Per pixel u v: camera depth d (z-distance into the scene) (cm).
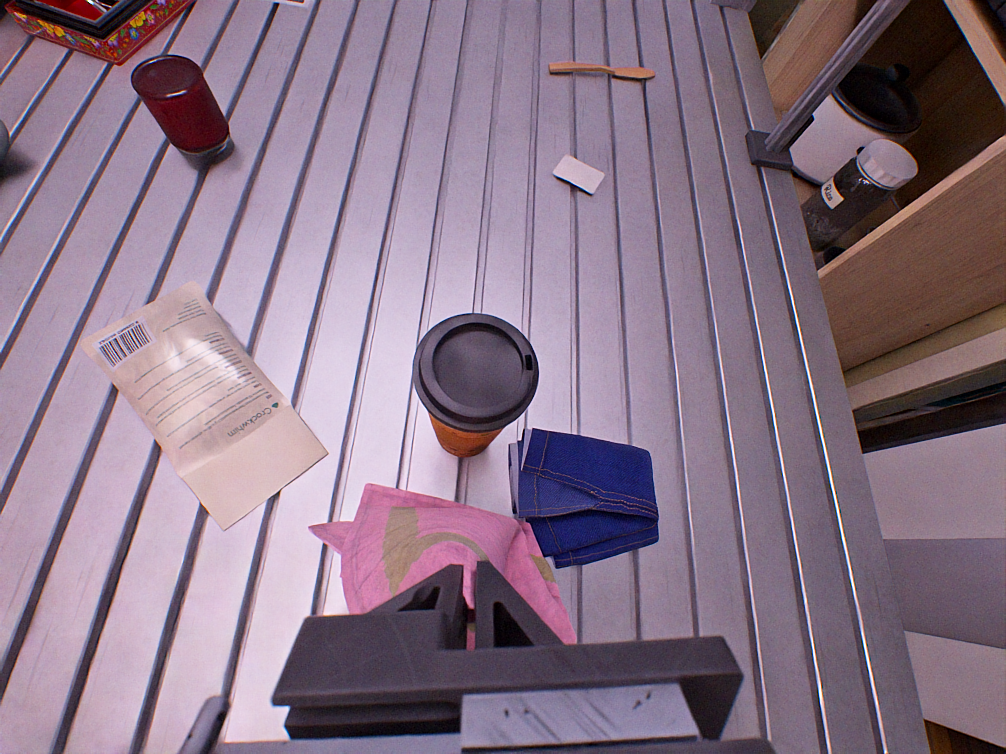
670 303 48.6
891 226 62.1
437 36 60.3
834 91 81.8
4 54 50.0
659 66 64.0
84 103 49.1
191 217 45.1
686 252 51.6
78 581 32.6
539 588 34.4
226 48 54.6
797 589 39.8
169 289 41.9
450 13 62.5
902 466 49.6
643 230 52.0
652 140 58.0
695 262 51.2
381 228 47.5
